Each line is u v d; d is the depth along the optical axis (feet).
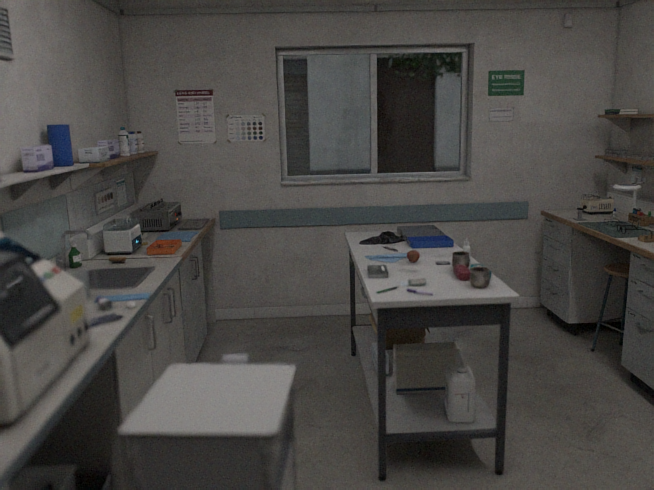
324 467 9.551
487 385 12.288
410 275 9.771
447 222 16.514
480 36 15.516
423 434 9.078
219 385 6.071
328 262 16.575
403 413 9.728
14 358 5.218
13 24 9.387
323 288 16.725
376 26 15.328
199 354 14.279
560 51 15.703
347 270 16.652
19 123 9.475
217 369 6.461
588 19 15.570
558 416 10.970
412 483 9.081
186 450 5.239
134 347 8.414
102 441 7.792
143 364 8.847
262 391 5.915
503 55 15.648
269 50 15.314
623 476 9.128
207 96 15.467
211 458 5.241
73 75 11.830
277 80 15.923
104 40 13.817
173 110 15.501
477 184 16.334
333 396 11.969
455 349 10.248
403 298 8.554
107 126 13.822
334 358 13.850
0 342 5.097
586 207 15.114
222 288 16.571
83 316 6.870
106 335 7.358
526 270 16.929
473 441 10.203
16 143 9.352
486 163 16.225
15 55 9.418
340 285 16.733
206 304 16.379
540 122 16.068
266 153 15.858
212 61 15.297
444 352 10.251
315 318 16.634
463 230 16.586
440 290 8.899
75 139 11.820
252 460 5.221
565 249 14.700
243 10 14.999
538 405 11.400
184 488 5.321
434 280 9.442
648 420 10.753
